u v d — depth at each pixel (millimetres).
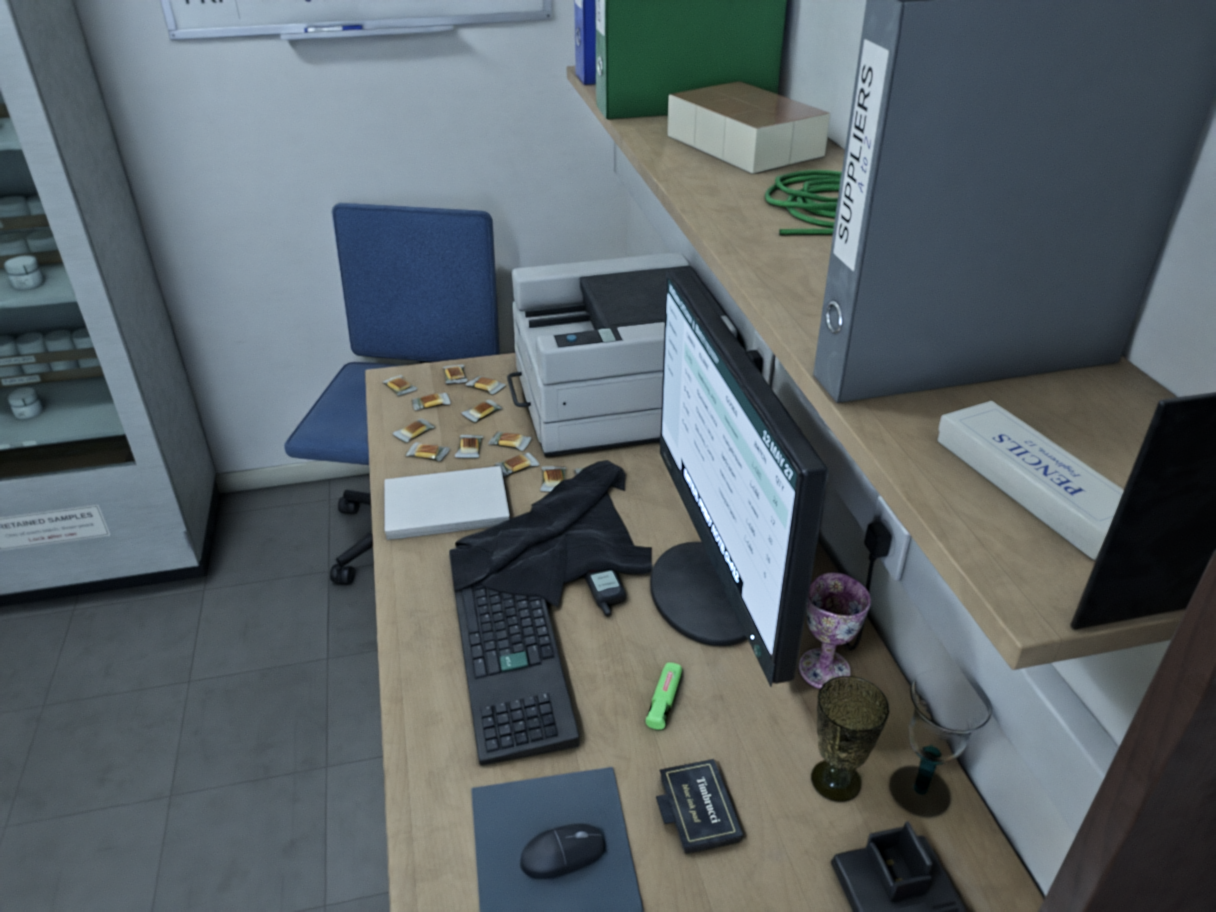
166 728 2220
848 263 760
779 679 1246
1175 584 597
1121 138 736
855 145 722
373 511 1689
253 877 1919
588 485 1730
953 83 676
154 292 2467
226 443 2861
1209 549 584
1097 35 682
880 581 1448
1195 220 786
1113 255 799
